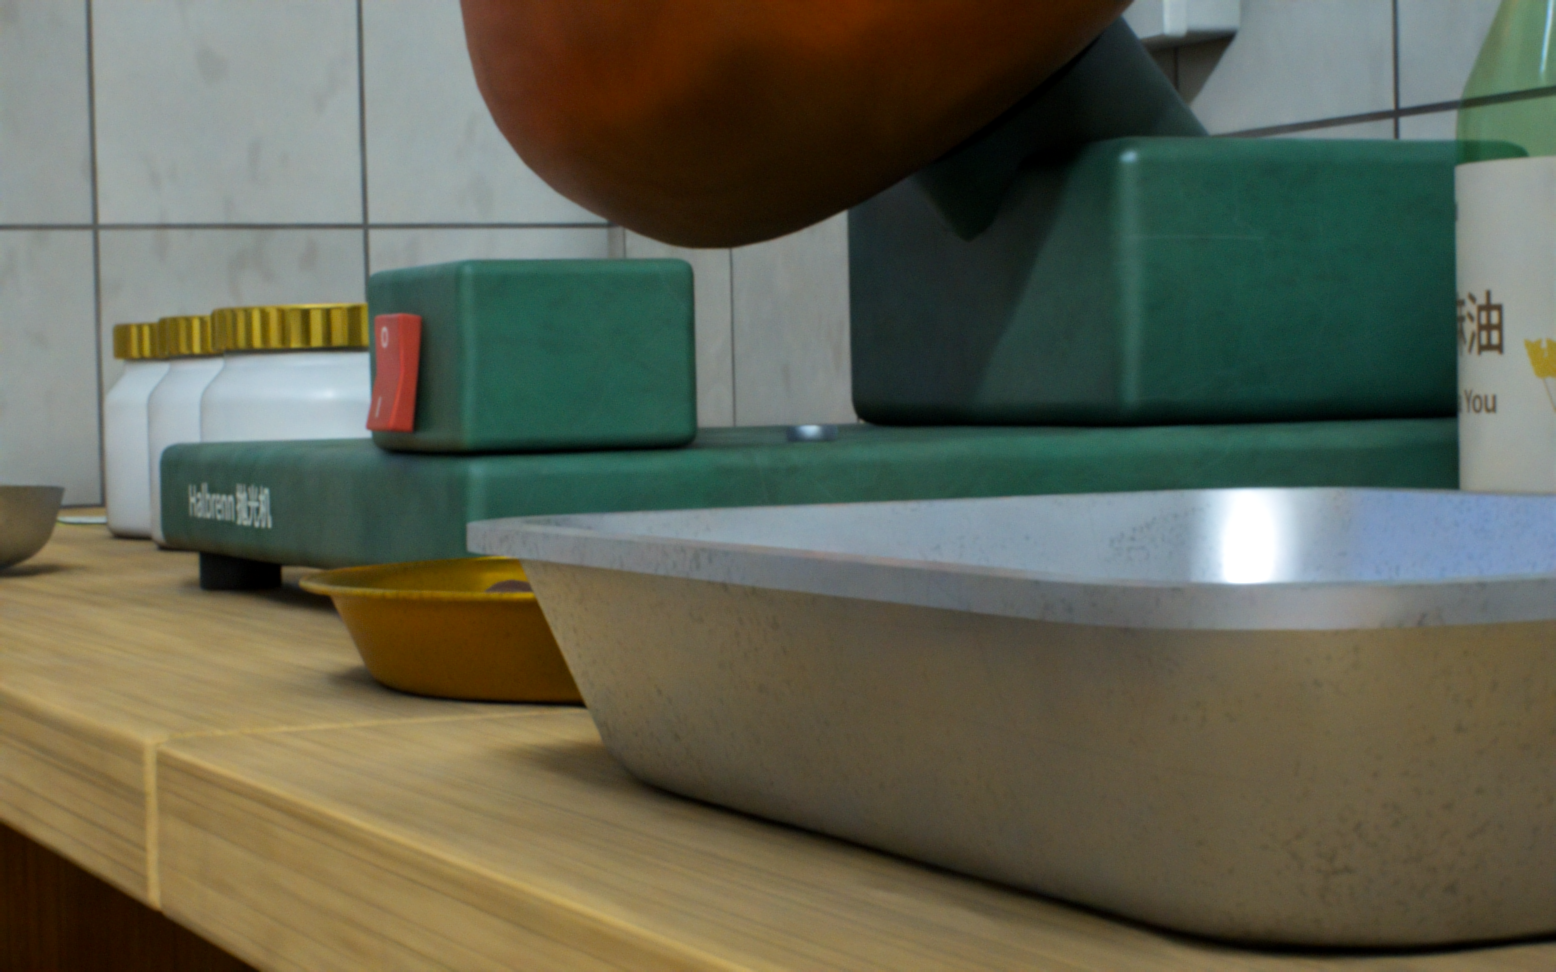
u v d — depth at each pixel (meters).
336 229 1.829
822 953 0.350
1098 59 0.958
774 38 0.859
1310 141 0.931
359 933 0.473
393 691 0.663
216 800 0.544
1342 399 0.933
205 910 0.553
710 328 1.761
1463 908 0.336
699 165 0.894
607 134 0.899
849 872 0.407
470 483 0.767
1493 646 0.325
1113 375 0.910
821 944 0.356
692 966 0.359
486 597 0.610
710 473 0.790
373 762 0.539
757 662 0.425
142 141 1.785
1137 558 0.556
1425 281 0.943
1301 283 0.926
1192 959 0.342
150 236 1.788
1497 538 0.517
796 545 0.532
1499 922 0.340
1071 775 0.355
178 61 1.792
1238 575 0.560
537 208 1.876
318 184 1.825
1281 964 0.338
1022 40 0.872
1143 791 0.341
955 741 0.379
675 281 0.785
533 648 0.618
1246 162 0.918
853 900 0.385
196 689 0.678
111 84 1.777
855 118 0.875
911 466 0.811
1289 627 0.313
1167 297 0.909
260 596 0.979
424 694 0.644
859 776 0.408
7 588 1.049
